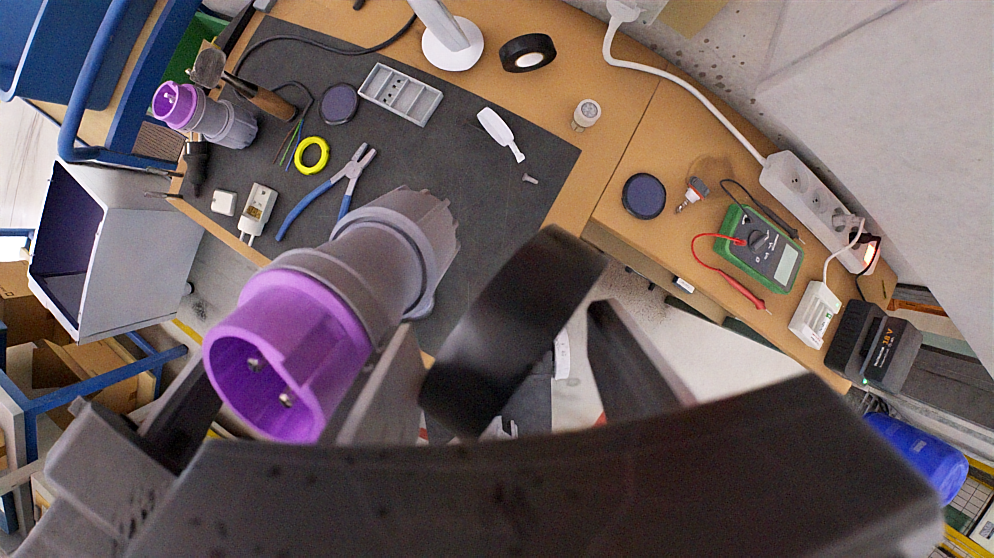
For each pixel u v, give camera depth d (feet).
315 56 1.377
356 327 0.332
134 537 0.178
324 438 0.183
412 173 1.455
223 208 1.433
